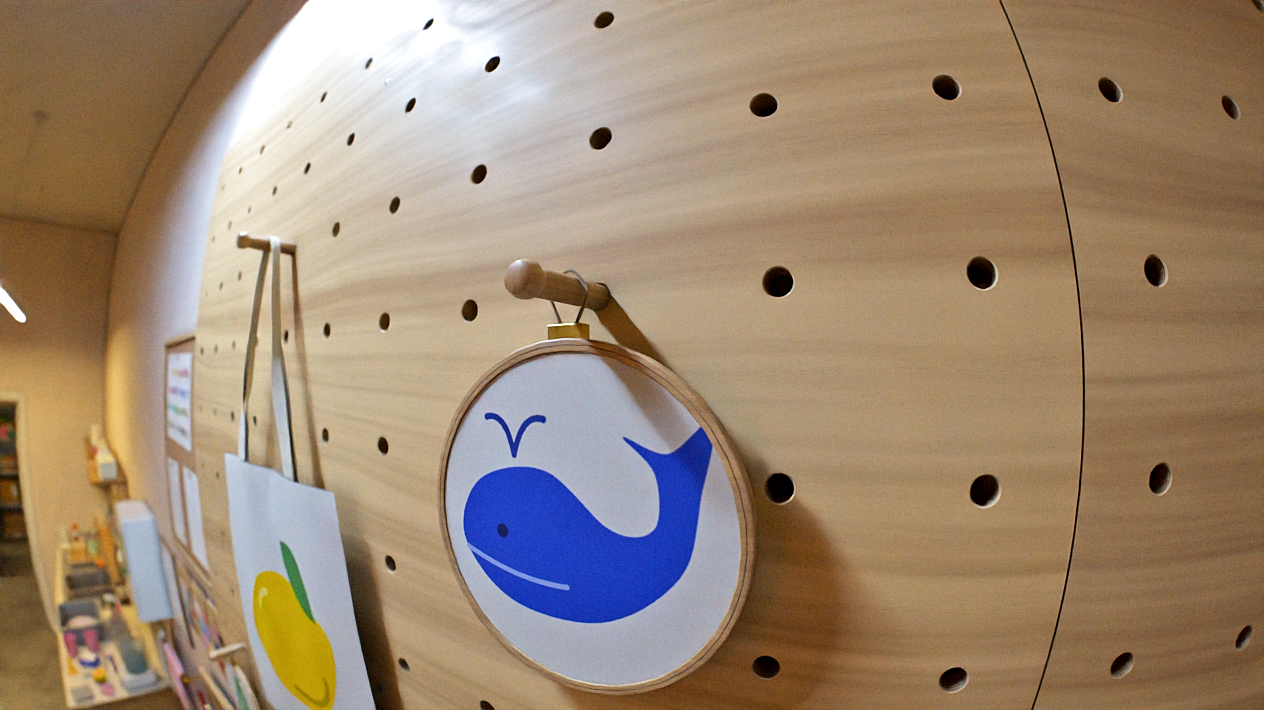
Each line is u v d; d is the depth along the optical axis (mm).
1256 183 100
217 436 594
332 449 410
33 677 1126
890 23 208
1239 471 110
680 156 264
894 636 198
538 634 253
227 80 937
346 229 417
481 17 354
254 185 572
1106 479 155
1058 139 168
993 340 188
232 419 560
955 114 195
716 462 213
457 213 342
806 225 231
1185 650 112
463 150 345
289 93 550
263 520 437
